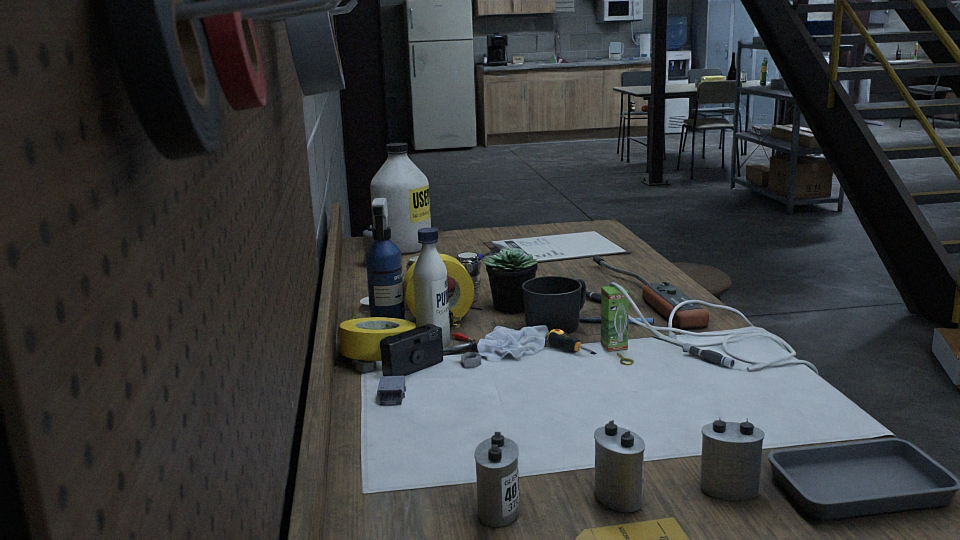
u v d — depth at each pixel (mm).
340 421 1256
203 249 491
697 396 1292
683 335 1534
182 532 394
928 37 4939
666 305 1604
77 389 272
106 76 329
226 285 557
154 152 395
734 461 1002
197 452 437
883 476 1051
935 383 3346
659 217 6160
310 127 1925
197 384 448
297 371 973
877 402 3206
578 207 6567
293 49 921
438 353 1439
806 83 4967
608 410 1257
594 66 9609
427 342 1417
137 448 332
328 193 2517
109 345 308
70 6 294
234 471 536
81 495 270
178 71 321
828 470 1069
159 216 395
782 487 1043
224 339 535
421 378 1374
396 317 1613
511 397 1311
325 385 1201
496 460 968
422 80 9227
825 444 1140
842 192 6100
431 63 9188
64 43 285
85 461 275
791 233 5601
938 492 971
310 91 965
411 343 1394
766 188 6522
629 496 995
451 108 9358
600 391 1320
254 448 622
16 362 229
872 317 4066
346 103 4598
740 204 6469
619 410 1256
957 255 4992
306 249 1232
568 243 2157
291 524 830
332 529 991
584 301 1643
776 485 1048
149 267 371
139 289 353
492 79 9489
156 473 357
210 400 479
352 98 4595
